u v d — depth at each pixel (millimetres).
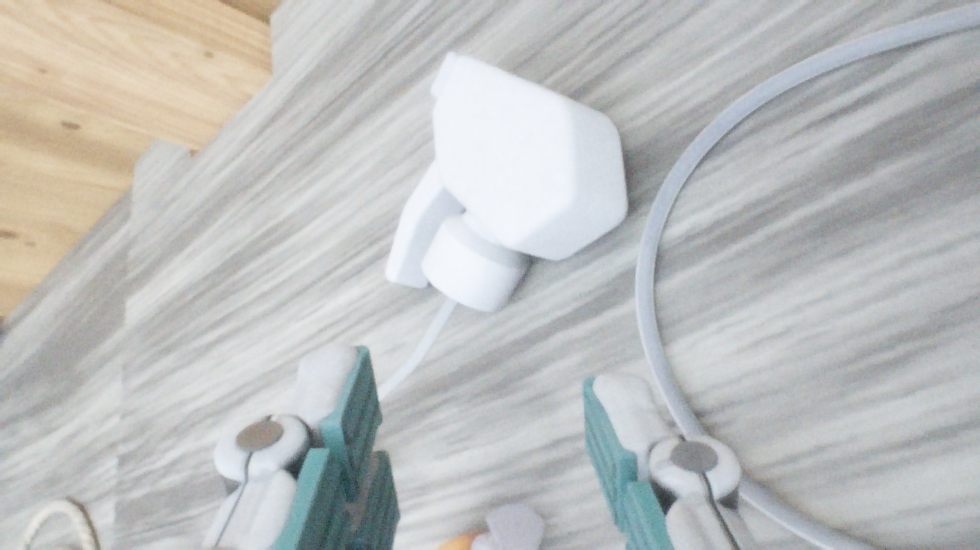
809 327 190
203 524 384
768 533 186
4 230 636
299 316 361
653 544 109
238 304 407
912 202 179
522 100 231
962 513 159
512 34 294
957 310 167
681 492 119
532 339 254
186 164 501
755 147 211
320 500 109
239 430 122
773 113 209
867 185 187
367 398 142
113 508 492
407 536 276
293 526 102
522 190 221
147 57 413
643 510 116
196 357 429
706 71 227
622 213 218
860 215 187
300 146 396
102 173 583
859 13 198
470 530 255
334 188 363
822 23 204
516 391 254
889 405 173
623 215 219
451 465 268
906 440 169
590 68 261
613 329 231
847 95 195
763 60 215
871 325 179
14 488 646
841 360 183
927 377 169
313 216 371
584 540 223
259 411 368
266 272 393
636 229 233
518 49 290
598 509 222
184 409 426
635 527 117
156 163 541
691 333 212
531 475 242
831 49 196
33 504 603
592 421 143
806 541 179
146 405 464
